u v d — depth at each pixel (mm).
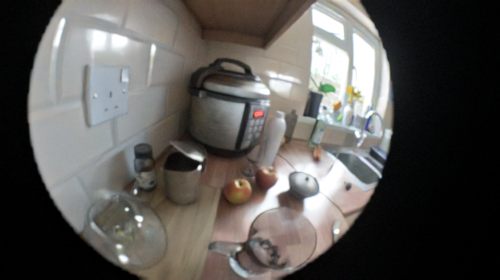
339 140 646
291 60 632
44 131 60
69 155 97
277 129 368
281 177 361
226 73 410
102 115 152
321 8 608
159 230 147
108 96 159
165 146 424
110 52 150
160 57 294
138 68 227
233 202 244
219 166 399
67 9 53
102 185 156
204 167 286
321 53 597
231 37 531
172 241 133
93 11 91
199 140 450
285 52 630
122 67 176
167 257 100
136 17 174
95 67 124
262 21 360
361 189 204
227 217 217
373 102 617
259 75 689
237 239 163
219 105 396
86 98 122
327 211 186
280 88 678
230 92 381
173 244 127
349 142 625
